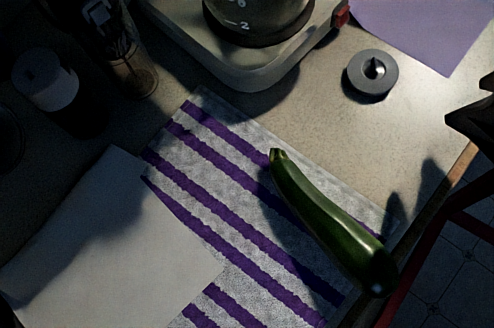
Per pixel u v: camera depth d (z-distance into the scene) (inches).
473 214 51.42
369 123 17.61
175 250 16.96
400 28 18.52
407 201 16.68
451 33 18.22
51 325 16.76
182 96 18.79
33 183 18.50
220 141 17.94
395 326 49.27
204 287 16.49
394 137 17.36
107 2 12.85
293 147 17.70
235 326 16.04
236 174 17.51
